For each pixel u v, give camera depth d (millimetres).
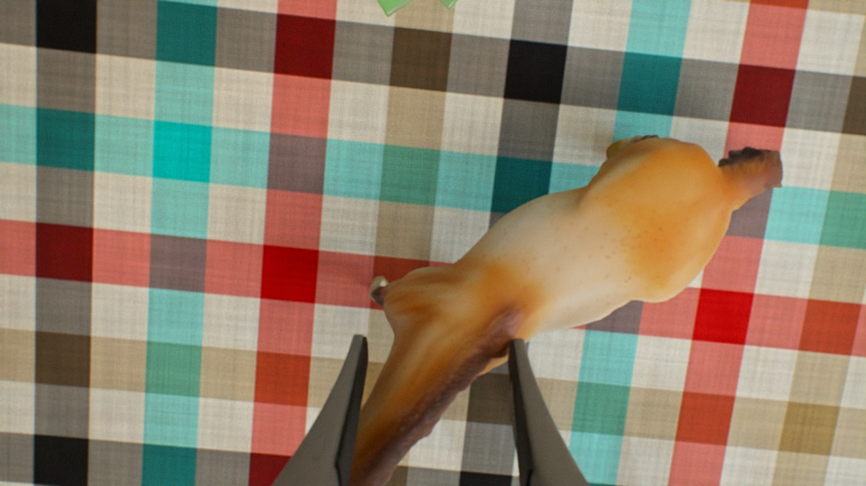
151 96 309
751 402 338
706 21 307
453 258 324
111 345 328
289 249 322
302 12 304
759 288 328
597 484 344
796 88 313
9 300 324
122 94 309
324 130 313
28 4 302
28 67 306
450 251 323
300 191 317
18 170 314
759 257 326
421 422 180
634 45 308
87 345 328
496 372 333
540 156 316
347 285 325
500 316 198
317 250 322
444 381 185
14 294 323
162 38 305
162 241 320
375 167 316
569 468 147
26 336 327
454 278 212
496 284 203
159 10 303
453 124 313
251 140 313
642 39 308
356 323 328
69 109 309
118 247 320
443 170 317
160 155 313
